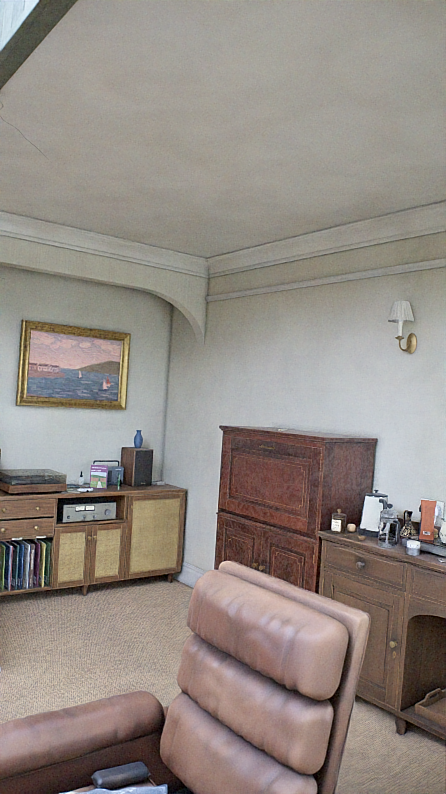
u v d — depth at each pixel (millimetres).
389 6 1661
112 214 3864
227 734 1625
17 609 4194
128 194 3456
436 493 3280
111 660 3489
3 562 4201
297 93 2196
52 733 1634
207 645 1787
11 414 4641
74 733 1665
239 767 1514
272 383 4381
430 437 3330
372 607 2994
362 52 1901
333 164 2835
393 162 2757
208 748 1607
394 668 2864
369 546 3004
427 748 2725
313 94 2195
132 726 1761
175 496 5002
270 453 3685
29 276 4690
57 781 1635
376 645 2960
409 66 1959
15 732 1591
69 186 3372
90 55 2019
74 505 4506
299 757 1410
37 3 1691
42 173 3186
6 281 4582
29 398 4695
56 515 4399
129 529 4749
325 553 3261
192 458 5120
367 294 3735
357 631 1485
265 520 3683
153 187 3315
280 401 4305
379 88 2116
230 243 4409
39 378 4751
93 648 3639
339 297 3917
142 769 1692
